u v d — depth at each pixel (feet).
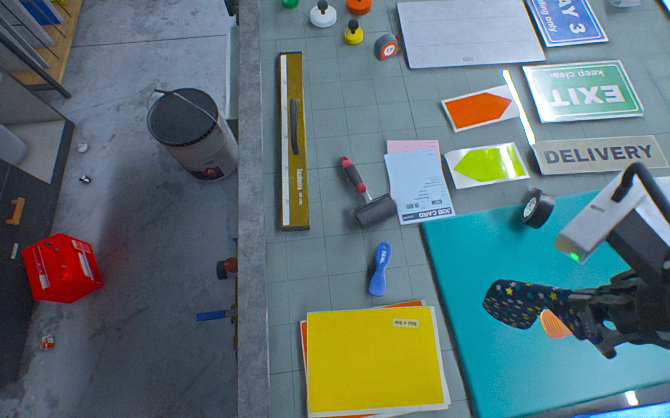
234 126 3.509
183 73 7.206
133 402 4.862
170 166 6.342
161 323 5.276
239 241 2.770
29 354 5.089
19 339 4.991
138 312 5.335
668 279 0.791
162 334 5.215
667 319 0.861
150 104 6.886
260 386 2.368
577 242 0.888
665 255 0.823
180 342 5.174
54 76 6.684
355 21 3.472
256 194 2.933
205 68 7.265
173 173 6.286
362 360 2.419
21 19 6.473
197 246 5.755
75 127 6.654
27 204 5.363
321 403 2.309
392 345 2.460
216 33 7.663
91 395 4.890
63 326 5.245
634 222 0.896
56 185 6.059
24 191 5.335
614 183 0.946
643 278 0.930
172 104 5.305
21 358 4.990
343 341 2.466
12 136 5.876
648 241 0.887
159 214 5.971
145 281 5.521
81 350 5.117
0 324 4.737
